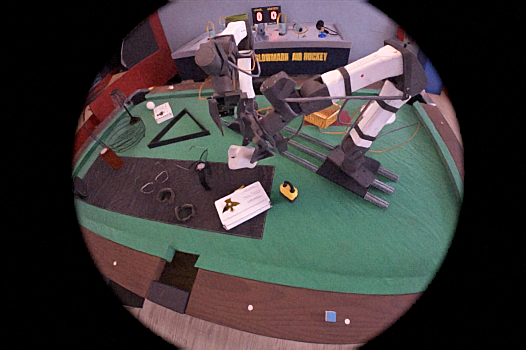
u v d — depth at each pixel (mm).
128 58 2094
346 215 579
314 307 398
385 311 365
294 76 2924
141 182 762
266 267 473
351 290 411
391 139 776
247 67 697
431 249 468
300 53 1763
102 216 665
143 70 2408
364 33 2276
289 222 585
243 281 453
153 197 703
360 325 357
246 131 506
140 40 2207
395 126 830
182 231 600
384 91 426
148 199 699
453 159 621
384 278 418
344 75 365
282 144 526
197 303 424
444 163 650
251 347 884
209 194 686
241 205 603
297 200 633
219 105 487
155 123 1066
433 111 828
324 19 2251
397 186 623
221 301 425
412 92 370
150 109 1180
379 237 520
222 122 951
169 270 678
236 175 732
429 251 465
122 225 632
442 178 617
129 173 808
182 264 691
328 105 415
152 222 631
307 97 396
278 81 378
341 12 2121
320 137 827
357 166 618
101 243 545
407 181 631
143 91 1354
